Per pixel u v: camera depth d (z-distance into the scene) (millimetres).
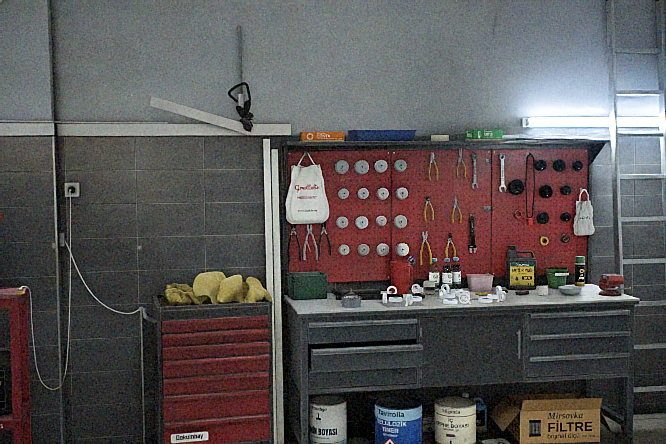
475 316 5306
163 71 5518
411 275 5646
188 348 5077
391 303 5345
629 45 6049
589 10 5981
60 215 5459
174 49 5521
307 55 5669
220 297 5136
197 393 5148
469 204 5896
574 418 5541
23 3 5206
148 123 5498
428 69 5815
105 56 5451
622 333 5444
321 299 5515
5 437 5351
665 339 6239
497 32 5879
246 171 5640
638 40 6058
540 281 6045
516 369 5376
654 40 6078
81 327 5529
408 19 5768
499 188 5886
